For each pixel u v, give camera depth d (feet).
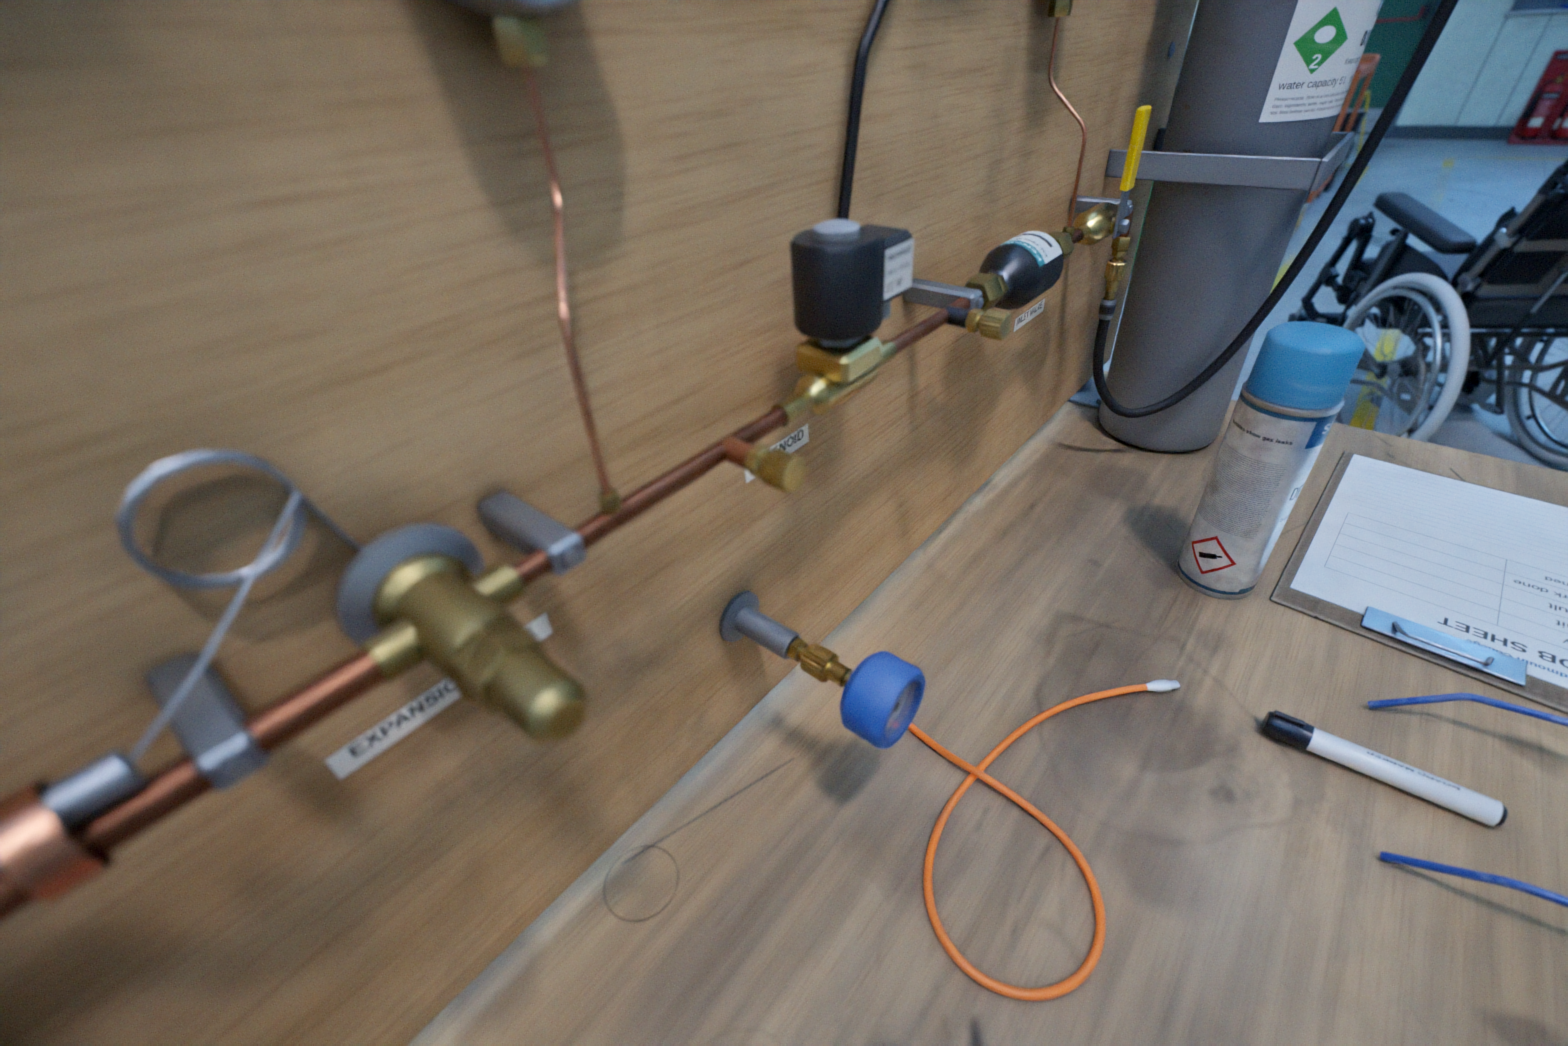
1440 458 2.560
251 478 0.684
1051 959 1.283
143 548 0.638
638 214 0.929
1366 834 1.444
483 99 0.728
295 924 0.899
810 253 0.995
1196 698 1.743
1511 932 1.289
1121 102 2.167
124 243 0.560
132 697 0.672
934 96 1.367
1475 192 17.085
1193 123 2.117
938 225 1.554
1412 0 22.271
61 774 0.652
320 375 0.700
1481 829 1.443
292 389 0.685
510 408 0.882
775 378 1.287
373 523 0.795
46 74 0.502
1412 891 1.351
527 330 0.862
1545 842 1.418
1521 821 1.454
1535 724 1.638
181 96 0.557
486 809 1.093
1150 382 2.551
